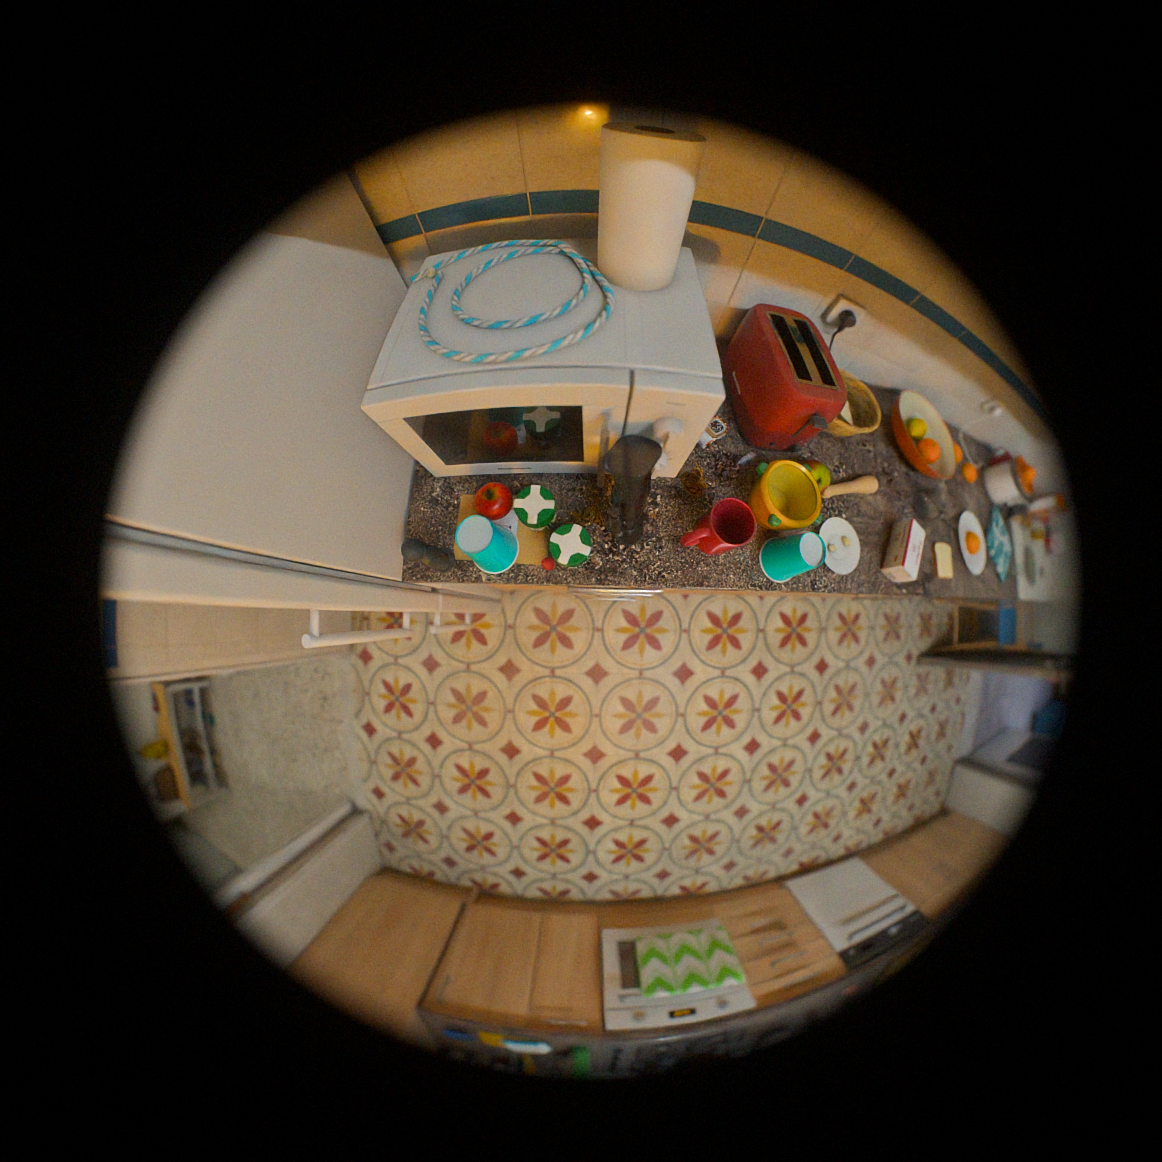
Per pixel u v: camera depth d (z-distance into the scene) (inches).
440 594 32.14
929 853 39.22
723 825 55.50
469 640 57.90
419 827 54.86
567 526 20.07
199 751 47.10
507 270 13.39
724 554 23.03
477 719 56.88
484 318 13.06
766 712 57.29
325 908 31.26
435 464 20.47
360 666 57.27
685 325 13.09
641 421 15.67
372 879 46.30
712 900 51.58
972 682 57.40
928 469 20.82
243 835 52.09
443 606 32.53
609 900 53.94
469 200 11.06
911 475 23.89
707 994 24.93
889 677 57.79
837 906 37.18
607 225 9.64
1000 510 24.06
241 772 54.17
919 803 55.02
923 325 14.18
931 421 22.26
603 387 12.97
